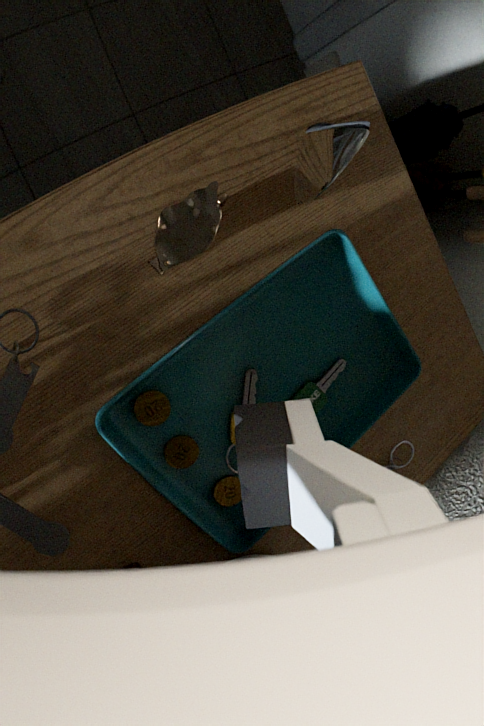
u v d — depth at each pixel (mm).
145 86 990
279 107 298
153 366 226
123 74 949
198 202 254
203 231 255
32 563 181
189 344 256
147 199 241
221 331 272
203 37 1081
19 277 192
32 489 189
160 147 245
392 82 1102
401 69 1059
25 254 194
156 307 246
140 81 980
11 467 182
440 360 405
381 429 361
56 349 205
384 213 361
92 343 220
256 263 291
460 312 421
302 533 69
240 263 283
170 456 243
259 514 68
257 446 66
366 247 350
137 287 238
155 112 1013
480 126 998
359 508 54
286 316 303
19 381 186
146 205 241
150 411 237
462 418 426
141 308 240
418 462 389
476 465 412
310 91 313
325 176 282
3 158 771
